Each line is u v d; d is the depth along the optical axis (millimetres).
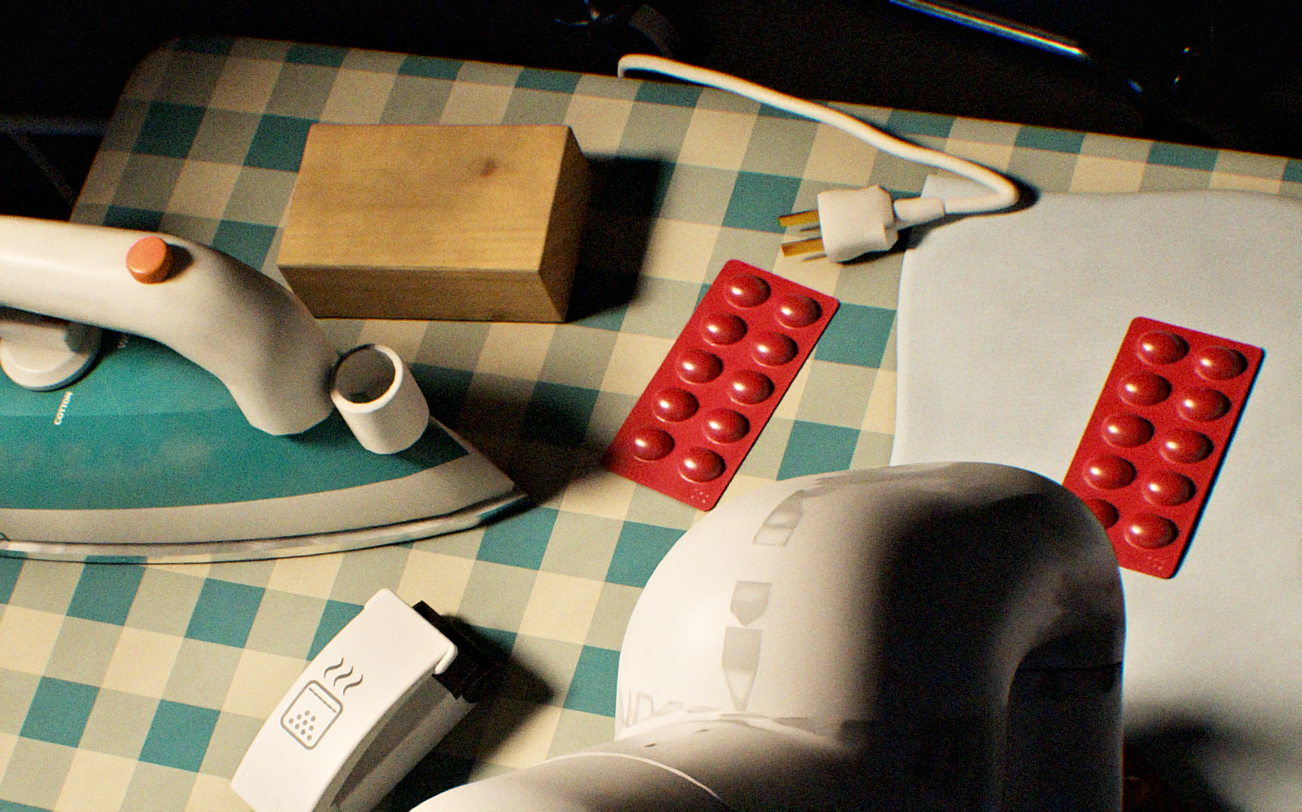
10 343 1218
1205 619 1129
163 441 1201
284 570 1238
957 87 2317
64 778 1224
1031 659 765
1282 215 1188
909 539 692
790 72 2359
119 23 2546
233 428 1193
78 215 1338
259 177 1320
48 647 1251
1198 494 1148
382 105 1319
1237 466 1152
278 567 1239
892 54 2343
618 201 1269
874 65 2343
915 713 678
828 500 698
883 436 1195
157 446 1202
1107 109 2276
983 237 1218
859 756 675
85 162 2495
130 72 2521
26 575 1268
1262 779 1100
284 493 1209
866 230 1216
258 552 1236
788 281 1232
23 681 1247
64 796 1221
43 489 1228
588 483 1219
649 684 694
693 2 2409
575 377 1240
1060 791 766
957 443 1184
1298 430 1151
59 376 1209
